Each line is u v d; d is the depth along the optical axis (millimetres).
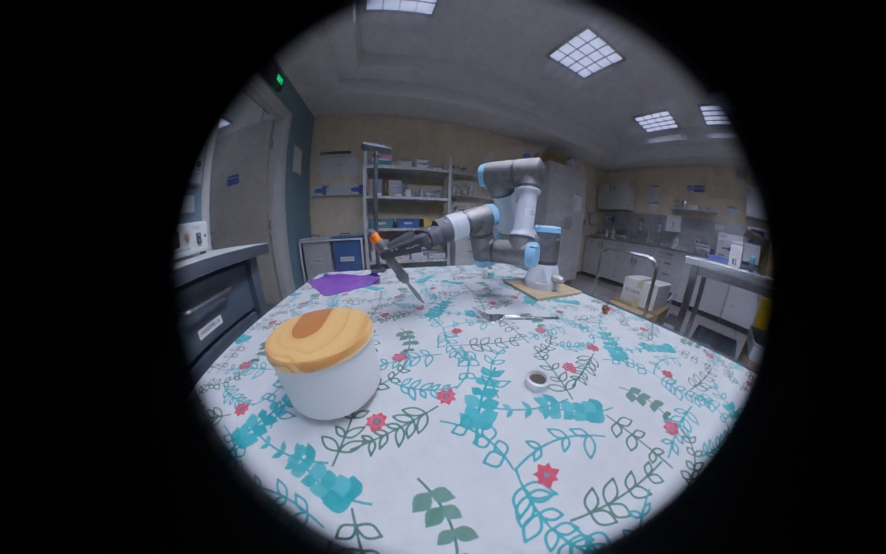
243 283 378
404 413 186
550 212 2714
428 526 79
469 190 2533
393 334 344
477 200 2816
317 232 2099
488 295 572
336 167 1983
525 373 260
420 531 74
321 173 1926
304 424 141
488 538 72
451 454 145
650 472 95
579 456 135
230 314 309
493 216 462
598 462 124
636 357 275
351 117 1856
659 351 280
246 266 394
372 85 1479
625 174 3280
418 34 1041
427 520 84
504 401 211
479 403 208
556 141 2678
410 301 502
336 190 2060
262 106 771
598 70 1270
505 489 113
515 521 85
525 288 615
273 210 1300
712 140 1267
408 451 143
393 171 1995
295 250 1664
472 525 83
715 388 155
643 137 2263
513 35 1060
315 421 150
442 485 115
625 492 86
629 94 1480
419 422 177
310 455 112
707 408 132
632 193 3102
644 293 1207
